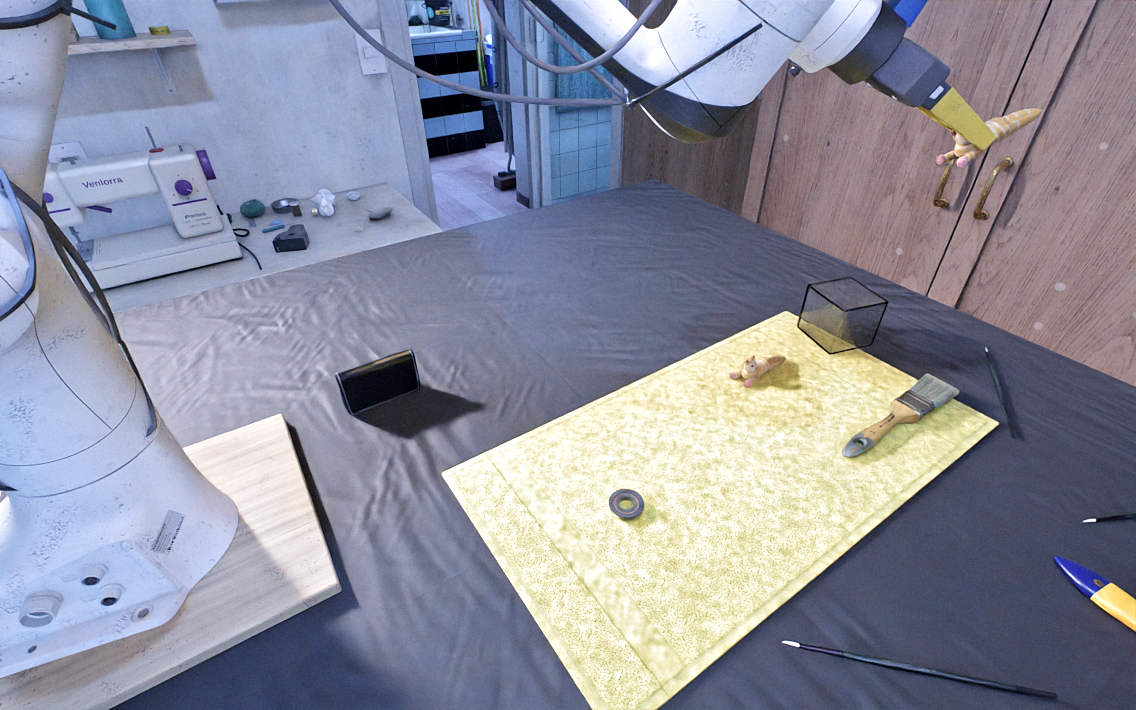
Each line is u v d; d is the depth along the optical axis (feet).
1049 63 2.864
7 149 1.211
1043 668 1.515
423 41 13.571
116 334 1.525
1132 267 2.875
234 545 1.792
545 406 2.396
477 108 15.121
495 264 3.476
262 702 1.463
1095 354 3.126
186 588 1.652
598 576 1.733
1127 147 2.744
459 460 2.148
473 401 2.427
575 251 3.615
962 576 1.737
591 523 1.893
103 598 1.513
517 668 1.526
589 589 1.698
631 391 2.453
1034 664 1.523
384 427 2.300
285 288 3.252
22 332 1.054
